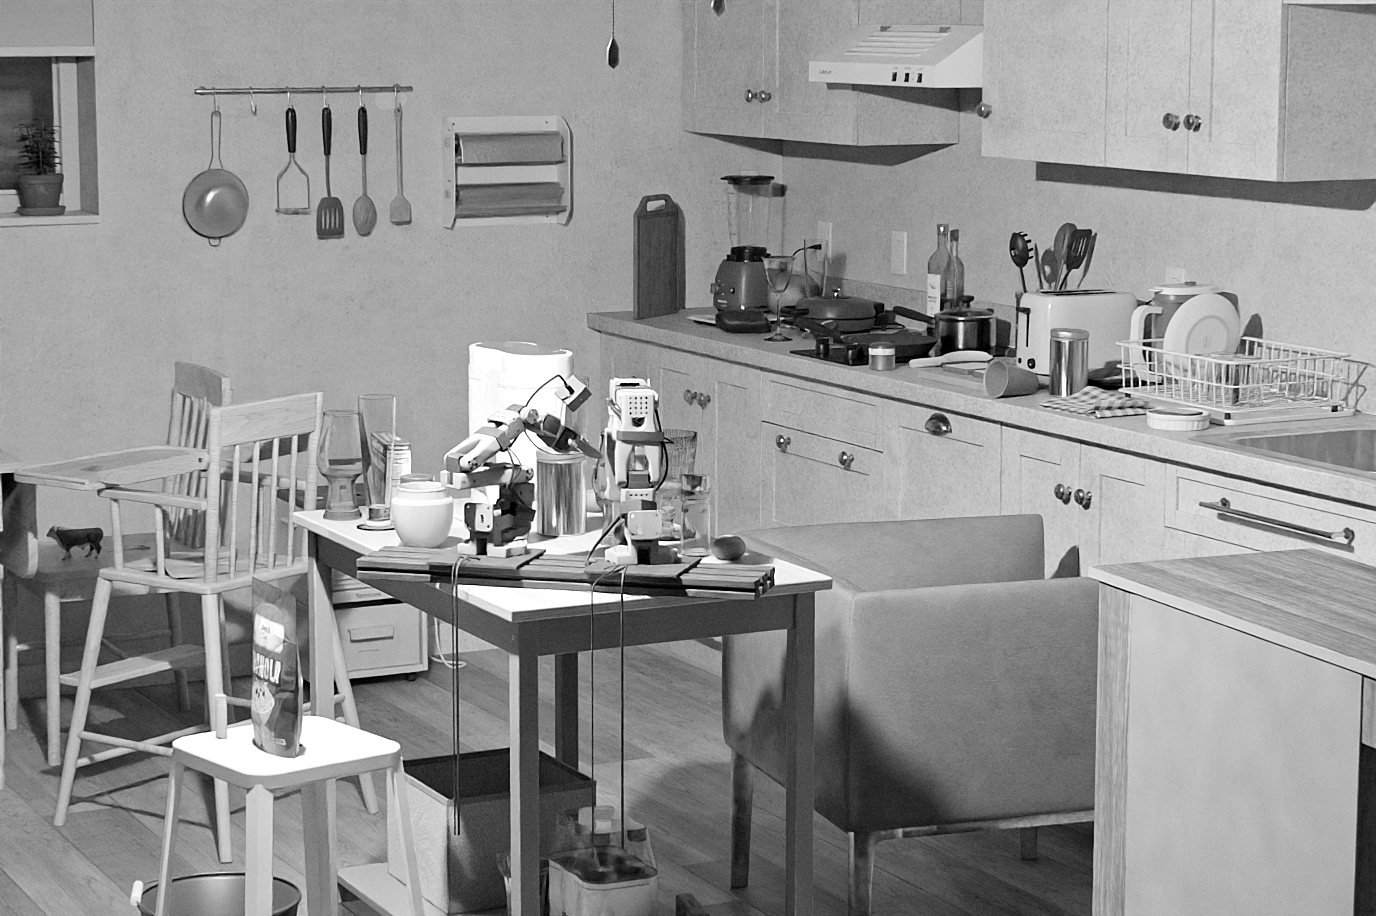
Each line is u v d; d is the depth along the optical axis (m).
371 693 7.694
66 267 7.540
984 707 5.367
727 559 4.744
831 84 7.559
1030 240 7.067
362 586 7.697
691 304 8.384
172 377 7.708
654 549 4.507
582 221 8.193
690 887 6.011
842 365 7.049
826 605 5.364
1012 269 7.439
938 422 6.665
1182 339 6.399
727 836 6.380
